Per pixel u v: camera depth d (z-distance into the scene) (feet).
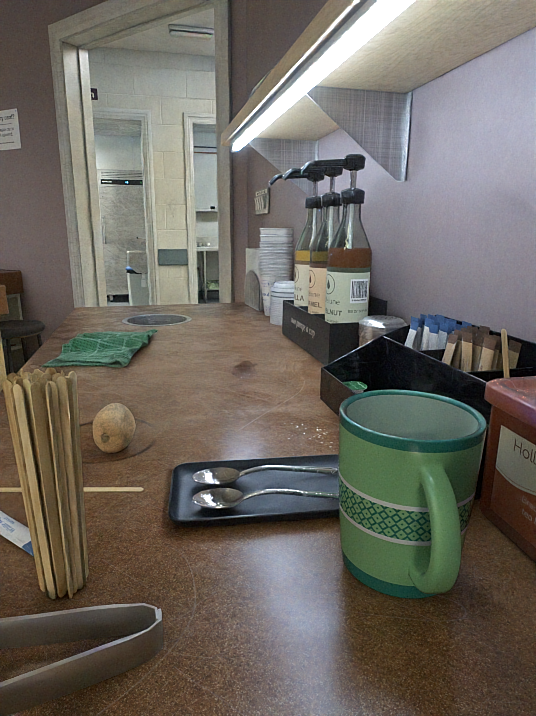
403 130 2.502
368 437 0.903
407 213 2.555
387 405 1.130
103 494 1.350
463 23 1.631
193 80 13.749
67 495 0.914
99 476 1.449
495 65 1.864
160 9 6.779
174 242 14.758
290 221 4.616
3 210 9.579
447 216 2.218
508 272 1.862
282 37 4.532
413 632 0.890
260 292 4.400
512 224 1.827
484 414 1.474
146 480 1.427
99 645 0.858
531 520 1.069
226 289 6.928
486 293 1.991
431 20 1.611
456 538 0.782
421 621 0.915
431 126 2.299
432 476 0.840
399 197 2.626
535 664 0.823
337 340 2.582
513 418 1.115
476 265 2.042
